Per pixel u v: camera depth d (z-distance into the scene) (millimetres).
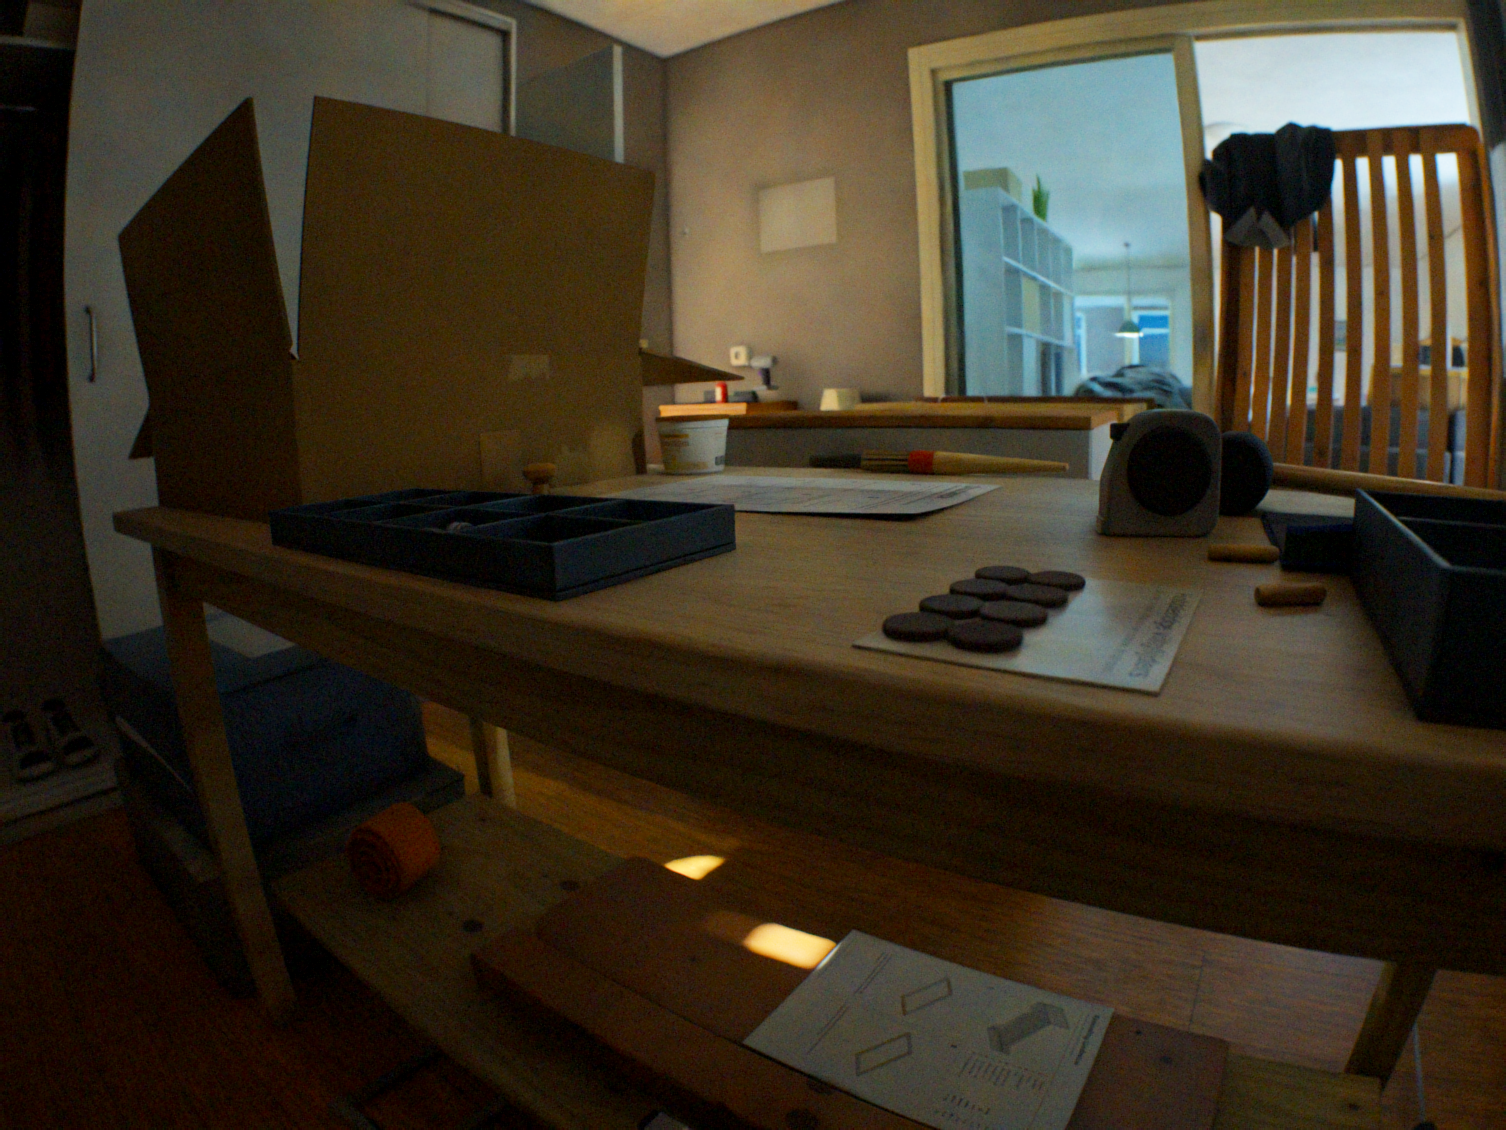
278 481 578
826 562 377
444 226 612
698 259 3753
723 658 255
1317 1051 760
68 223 1288
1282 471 470
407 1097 817
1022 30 2650
